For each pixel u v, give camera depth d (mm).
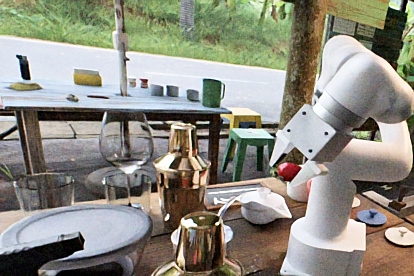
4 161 2339
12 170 2257
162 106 2027
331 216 606
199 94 2513
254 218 736
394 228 859
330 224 613
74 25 7479
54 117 1713
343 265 626
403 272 708
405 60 17427
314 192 598
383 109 489
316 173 508
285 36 12588
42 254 375
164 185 623
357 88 461
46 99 1724
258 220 740
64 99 1776
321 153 497
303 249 613
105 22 8495
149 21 8783
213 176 2440
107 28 8383
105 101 1895
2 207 1892
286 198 906
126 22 8630
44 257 376
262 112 4881
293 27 864
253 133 2739
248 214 734
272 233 740
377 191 3233
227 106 4779
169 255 608
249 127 4251
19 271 368
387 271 700
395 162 598
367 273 680
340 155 565
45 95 1772
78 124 3050
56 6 7655
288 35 12892
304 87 915
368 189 3225
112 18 8644
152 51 8081
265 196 755
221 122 3255
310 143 492
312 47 878
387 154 595
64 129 2895
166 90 2273
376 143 606
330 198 591
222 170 2884
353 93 463
